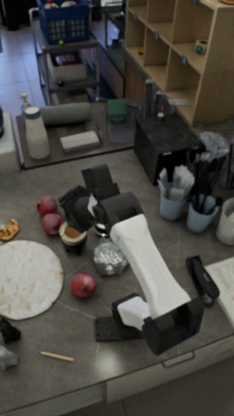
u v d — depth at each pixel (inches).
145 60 75.82
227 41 49.34
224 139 59.29
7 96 134.12
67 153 56.03
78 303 37.46
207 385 62.06
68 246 39.53
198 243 43.55
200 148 44.19
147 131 48.71
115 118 61.30
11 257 41.10
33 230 44.40
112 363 32.91
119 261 40.71
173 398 60.42
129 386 46.60
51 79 105.24
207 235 44.47
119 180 51.30
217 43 49.10
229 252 42.62
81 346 34.06
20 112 125.85
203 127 61.63
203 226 43.06
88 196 28.33
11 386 30.99
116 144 57.96
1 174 55.66
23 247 42.08
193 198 43.20
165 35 63.76
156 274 21.18
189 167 49.81
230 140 59.15
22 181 50.71
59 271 39.83
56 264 40.43
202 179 45.21
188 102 66.31
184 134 48.48
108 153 57.10
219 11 44.97
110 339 34.28
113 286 39.07
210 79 54.23
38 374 31.91
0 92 136.41
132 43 84.67
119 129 61.02
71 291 36.86
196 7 56.31
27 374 31.85
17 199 48.15
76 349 33.82
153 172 48.94
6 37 179.58
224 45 49.76
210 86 55.42
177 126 49.82
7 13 178.30
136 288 38.94
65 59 104.74
